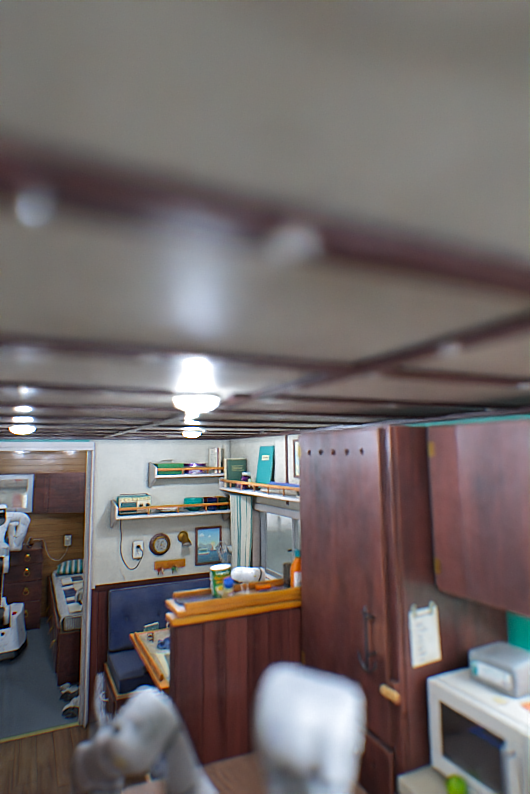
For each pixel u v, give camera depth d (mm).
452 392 1243
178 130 230
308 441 2011
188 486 3936
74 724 3425
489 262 372
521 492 1302
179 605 1898
